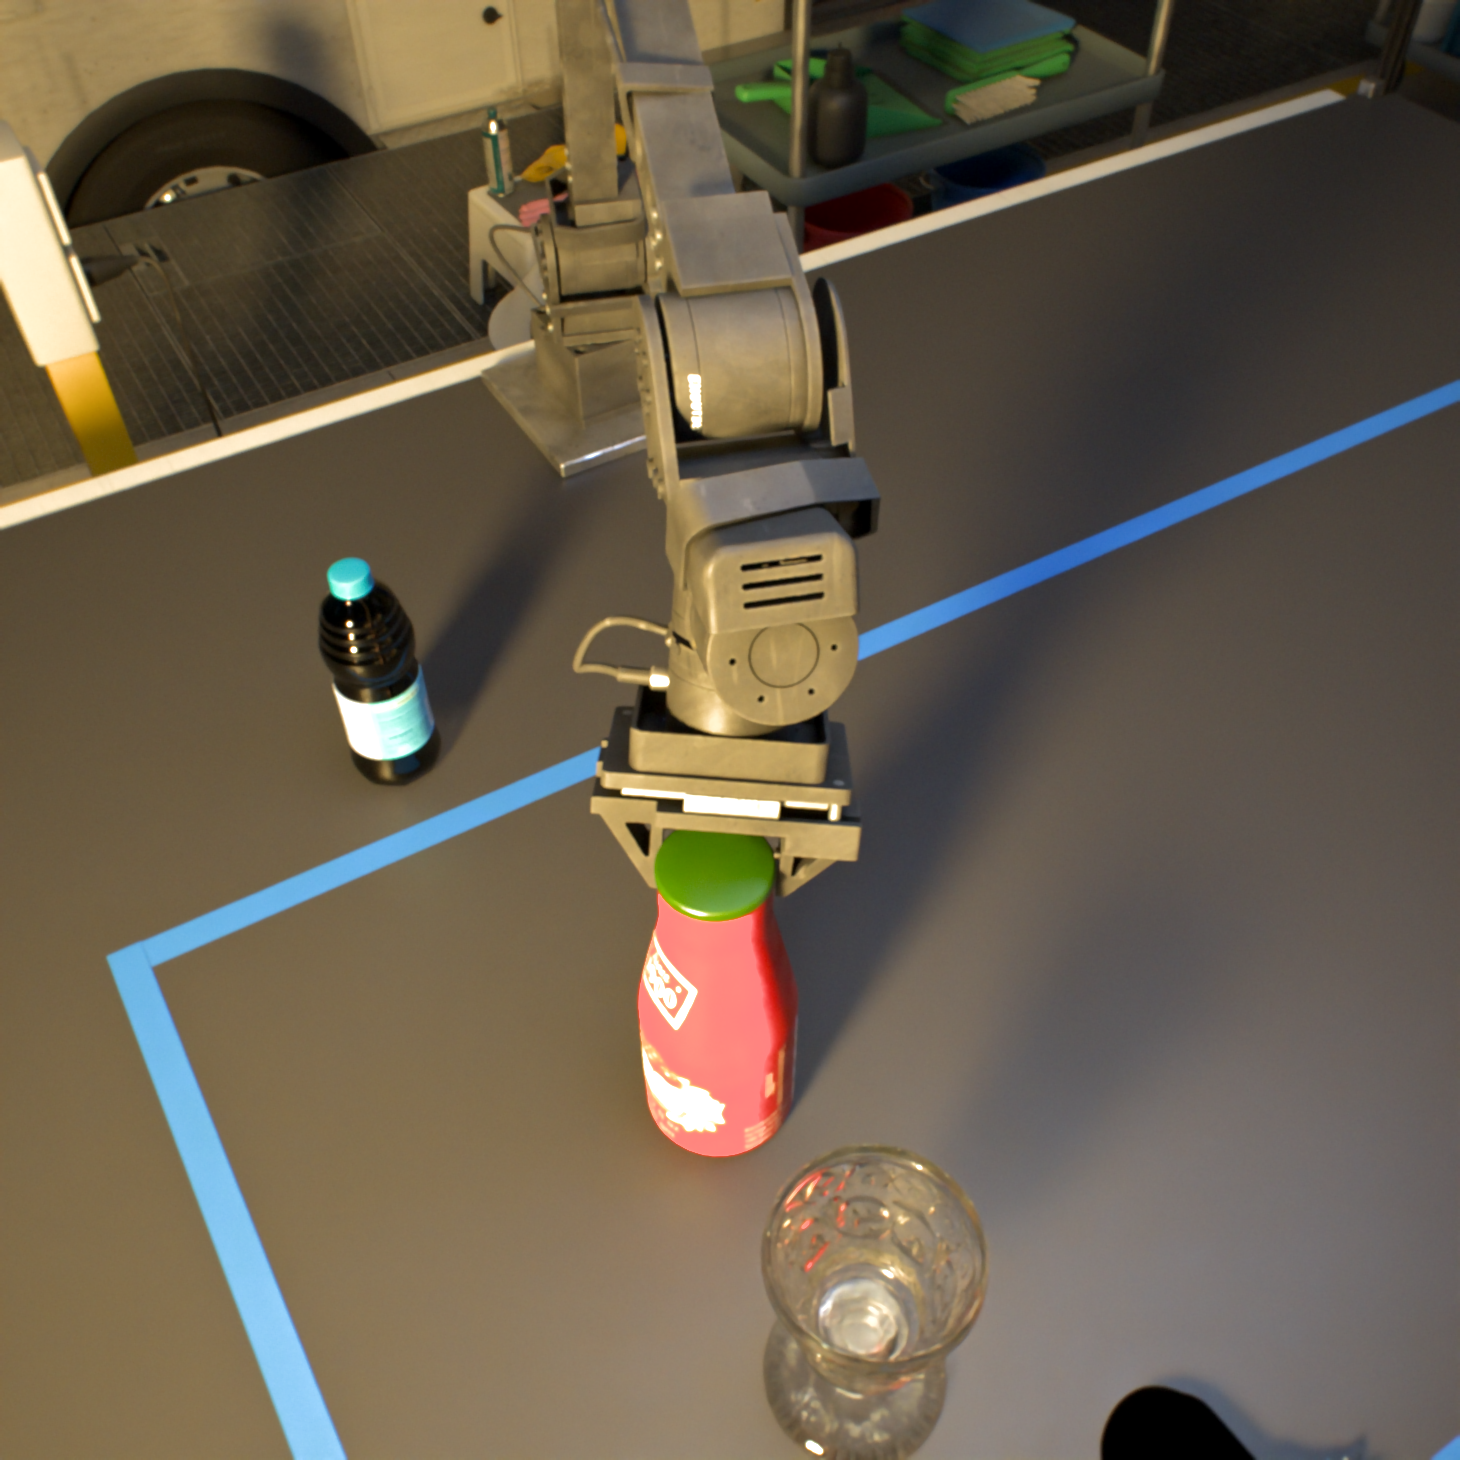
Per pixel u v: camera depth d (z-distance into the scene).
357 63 3.347
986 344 1.275
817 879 0.870
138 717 0.967
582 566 1.071
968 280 1.350
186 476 1.150
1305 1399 0.663
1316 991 0.814
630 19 0.600
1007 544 1.085
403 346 2.837
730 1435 0.654
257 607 1.042
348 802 0.914
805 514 0.511
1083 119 2.329
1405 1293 0.696
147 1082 0.779
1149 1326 0.686
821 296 0.548
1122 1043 0.792
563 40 0.914
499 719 0.963
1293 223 1.421
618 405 1.174
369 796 0.918
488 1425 0.658
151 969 0.828
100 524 1.108
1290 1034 0.795
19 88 3.016
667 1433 0.655
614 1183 0.738
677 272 0.528
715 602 0.492
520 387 1.209
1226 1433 0.645
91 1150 0.752
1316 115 1.587
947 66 2.427
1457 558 1.071
